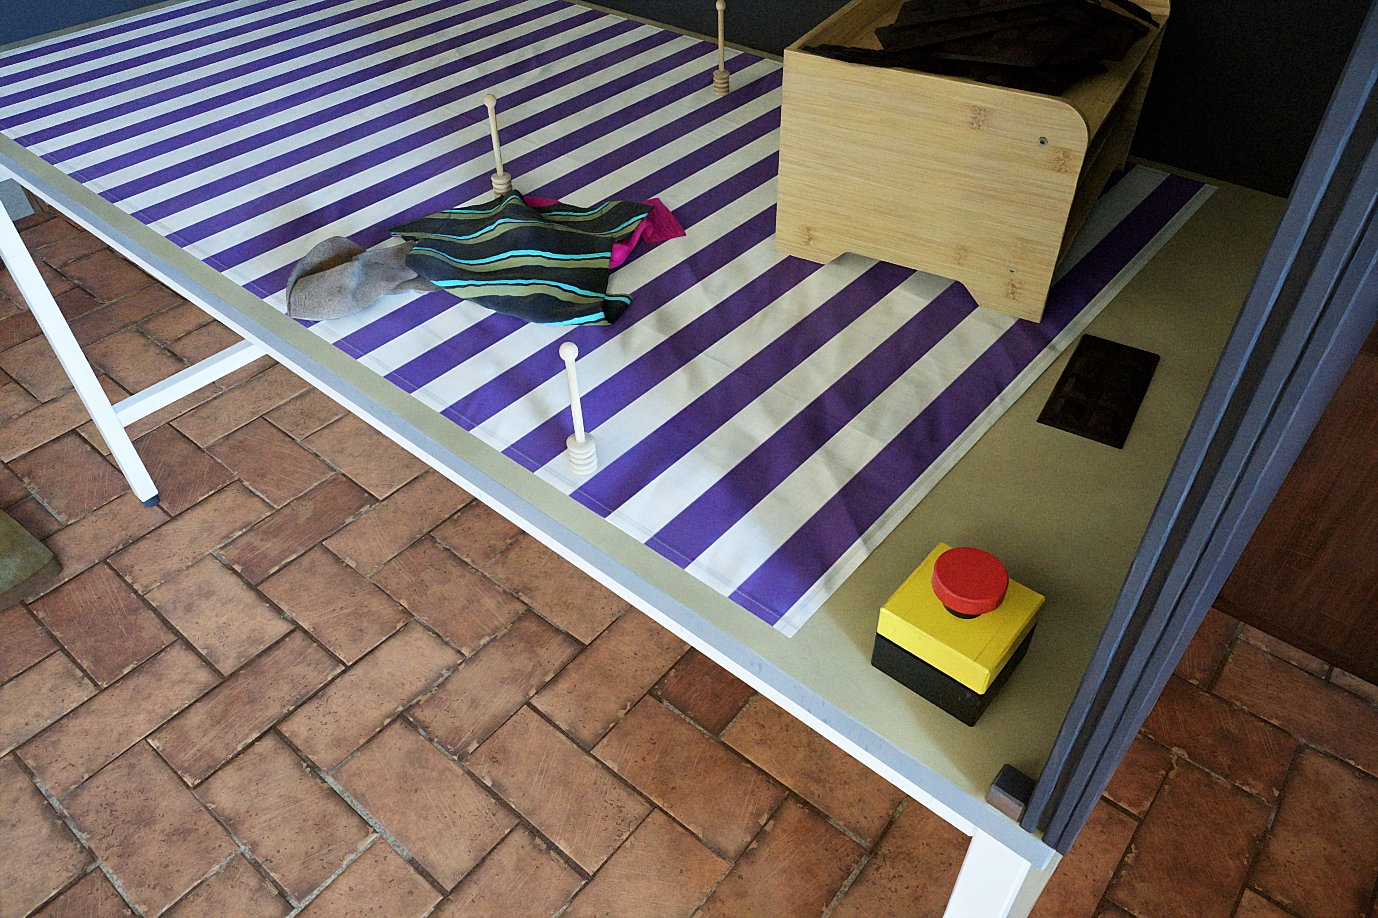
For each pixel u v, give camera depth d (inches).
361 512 71.99
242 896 51.04
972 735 21.43
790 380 30.88
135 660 62.36
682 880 51.31
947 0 32.95
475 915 50.14
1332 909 49.70
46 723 59.01
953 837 52.82
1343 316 10.72
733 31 52.88
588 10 57.57
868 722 21.71
